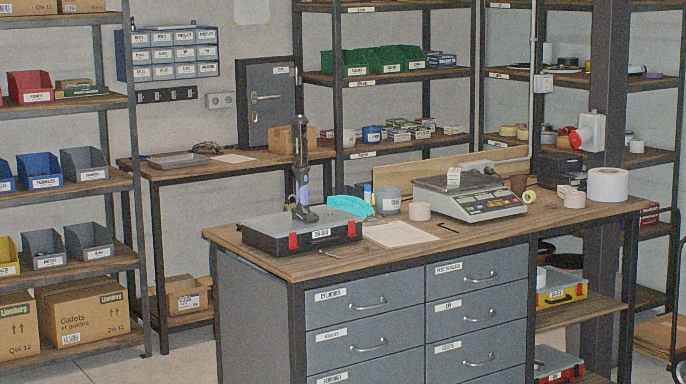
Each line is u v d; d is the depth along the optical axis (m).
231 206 5.209
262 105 4.984
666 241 4.981
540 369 3.812
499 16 5.838
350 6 4.866
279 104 5.037
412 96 5.733
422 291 3.190
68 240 4.574
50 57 4.544
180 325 4.653
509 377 3.487
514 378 3.502
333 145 5.177
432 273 3.199
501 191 3.527
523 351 3.502
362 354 3.101
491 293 3.362
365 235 3.251
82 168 4.584
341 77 4.907
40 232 4.549
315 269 2.907
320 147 5.014
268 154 4.847
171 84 4.897
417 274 3.165
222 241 3.263
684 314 4.944
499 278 3.370
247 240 3.167
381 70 5.075
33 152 4.581
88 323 4.470
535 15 4.018
